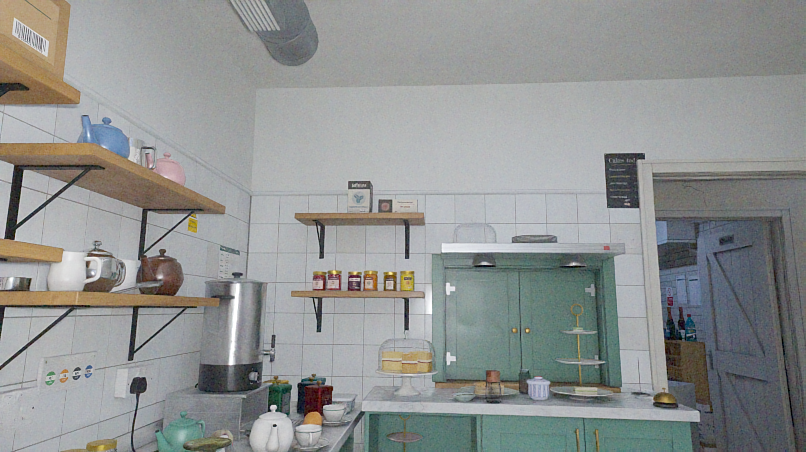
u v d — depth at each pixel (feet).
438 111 8.993
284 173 9.004
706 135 8.609
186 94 6.718
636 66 8.353
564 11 6.839
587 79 8.813
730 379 14.157
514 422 6.853
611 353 8.113
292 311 8.611
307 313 8.594
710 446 15.009
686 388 14.897
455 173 8.796
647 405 6.920
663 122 8.692
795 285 11.971
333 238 8.761
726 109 8.655
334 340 8.486
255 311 6.417
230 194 8.107
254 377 6.249
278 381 7.280
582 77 8.738
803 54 8.010
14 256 2.971
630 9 6.801
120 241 5.330
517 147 8.795
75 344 4.693
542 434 6.831
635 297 8.274
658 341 8.077
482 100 8.970
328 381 8.390
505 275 8.724
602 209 8.531
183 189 5.002
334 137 9.047
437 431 8.090
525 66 8.353
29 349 4.188
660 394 6.866
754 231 12.939
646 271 8.238
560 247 7.505
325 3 6.699
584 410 6.702
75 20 4.717
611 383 8.044
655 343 8.075
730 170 8.421
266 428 5.123
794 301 11.918
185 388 6.422
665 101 8.747
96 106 4.978
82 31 4.803
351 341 8.466
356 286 8.247
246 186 8.781
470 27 7.222
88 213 4.855
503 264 8.445
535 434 6.837
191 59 6.864
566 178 8.653
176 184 4.871
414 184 8.814
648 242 8.325
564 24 7.143
